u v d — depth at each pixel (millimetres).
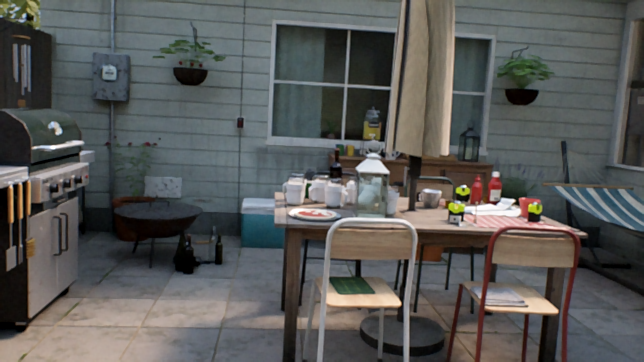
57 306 3160
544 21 5151
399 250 2156
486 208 3075
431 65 2680
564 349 2241
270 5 4905
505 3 5096
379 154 4982
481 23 5099
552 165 5342
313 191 2972
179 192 5026
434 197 2992
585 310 3600
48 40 4713
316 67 5159
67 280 3218
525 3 5113
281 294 3292
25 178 2501
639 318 3504
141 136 4949
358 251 2125
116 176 4975
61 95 4841
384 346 2788
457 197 3311
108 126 4912
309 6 4937
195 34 4878
